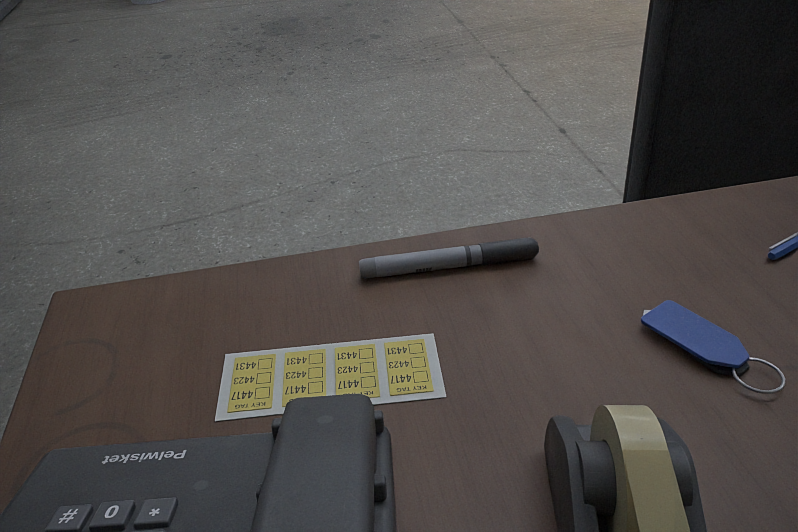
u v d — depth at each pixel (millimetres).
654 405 378
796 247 484
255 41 3260
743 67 693
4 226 1984
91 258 1825
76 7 3936
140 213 2004
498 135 2300
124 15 3748
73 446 376
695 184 763
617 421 284
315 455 273
